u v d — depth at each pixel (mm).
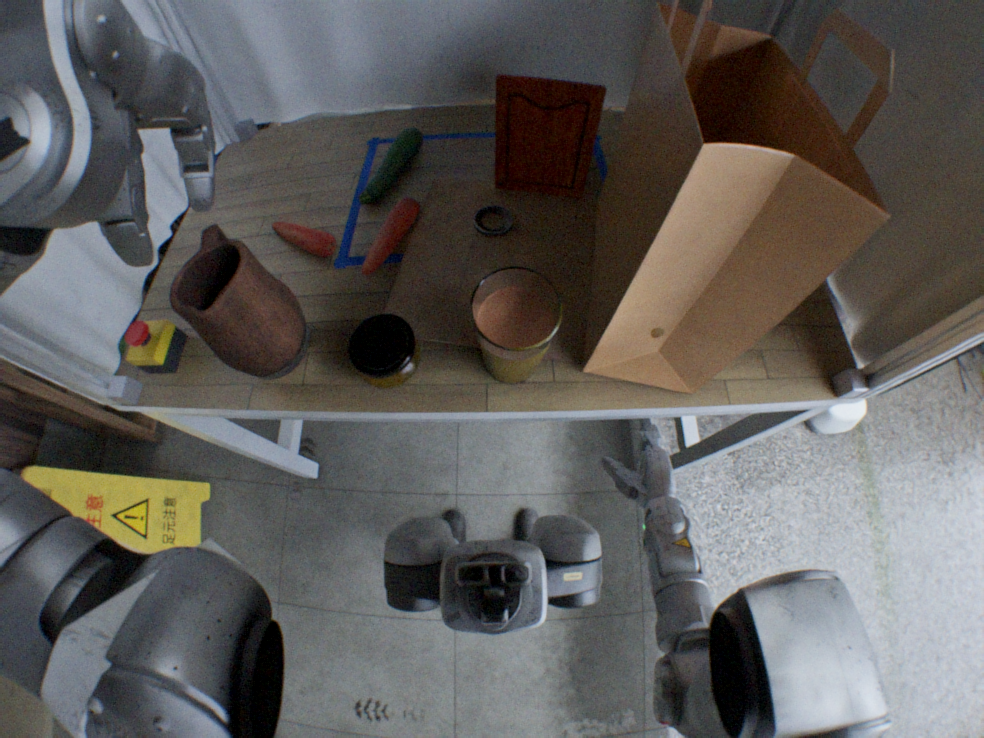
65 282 394
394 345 447
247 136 726
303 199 630
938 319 349
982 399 1272
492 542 459
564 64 662
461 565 375
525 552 434
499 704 927
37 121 64
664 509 409
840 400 470
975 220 279
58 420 1014
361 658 979
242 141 734
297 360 483
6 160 61
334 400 474
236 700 96
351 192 632
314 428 1280
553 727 893
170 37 477
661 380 462
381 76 699
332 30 576
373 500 1184
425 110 743
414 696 935
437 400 474
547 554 501
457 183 628
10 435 810
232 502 1165
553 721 901
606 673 958
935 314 350
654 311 362
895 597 958
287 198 634
